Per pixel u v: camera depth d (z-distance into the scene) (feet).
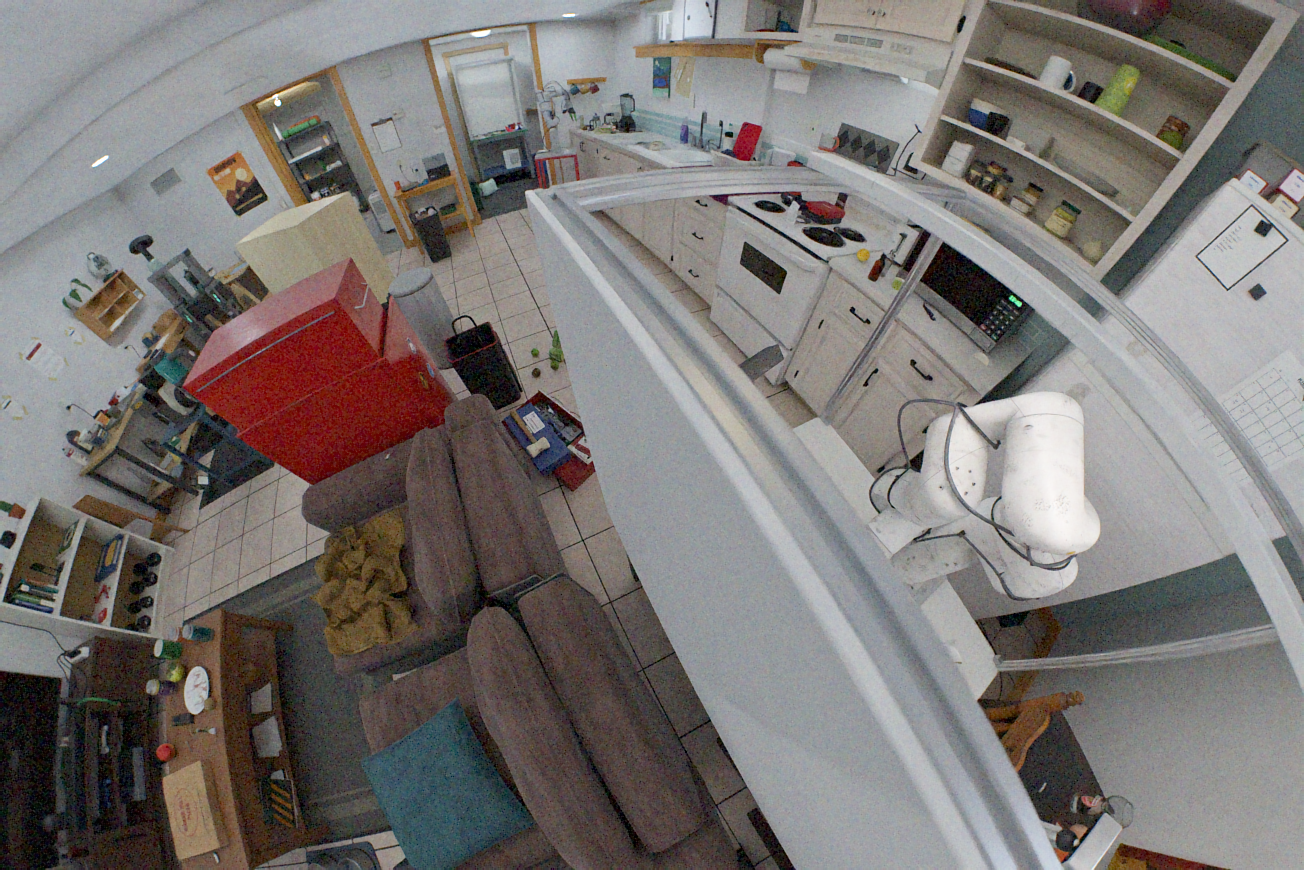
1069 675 2.796
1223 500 0.211
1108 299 0.775
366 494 3.457
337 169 11.560
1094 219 1.960
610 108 8.827
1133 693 1.711
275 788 2.257
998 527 0.965
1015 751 1.317
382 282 6.832
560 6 4.915
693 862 1.588
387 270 6.870
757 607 0.317
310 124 9.170
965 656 1.859
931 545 1.809
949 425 1.111
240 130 4.353
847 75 3.593
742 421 0.315
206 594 3.781
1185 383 0.564
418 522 2.618
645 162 7.126
